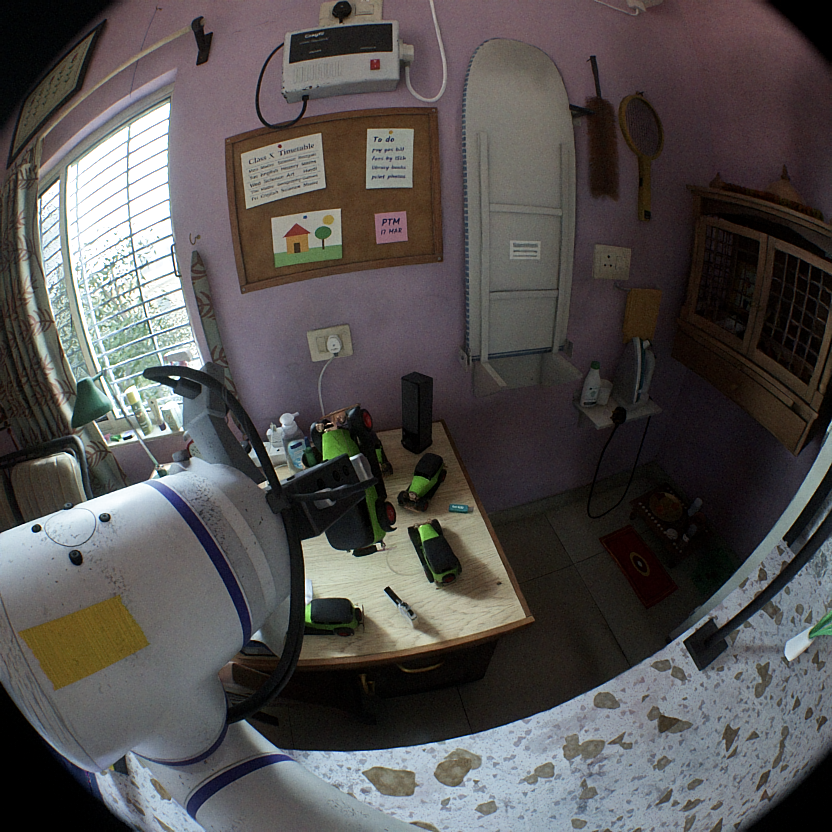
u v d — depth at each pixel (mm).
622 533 1336
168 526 98
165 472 735
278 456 814
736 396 757
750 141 513
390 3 366
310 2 304
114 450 807
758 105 355
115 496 92
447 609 510
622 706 236
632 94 603
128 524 83
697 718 177
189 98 382
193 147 477
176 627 74
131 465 859
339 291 803
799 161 341
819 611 188
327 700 465
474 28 456
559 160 683
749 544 916
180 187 524
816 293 513
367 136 599
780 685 137
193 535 106
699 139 699
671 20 330
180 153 470
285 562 153
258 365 842
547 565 1260
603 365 1139
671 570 1122
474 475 1257
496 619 488
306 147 576
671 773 122
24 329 361
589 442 1336
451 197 740
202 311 686
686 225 901
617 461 1473
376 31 376
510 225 763
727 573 963
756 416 682
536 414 1175
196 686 74
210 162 521
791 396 538
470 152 641
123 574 66
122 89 227
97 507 78
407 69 484
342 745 643
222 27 261
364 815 65
